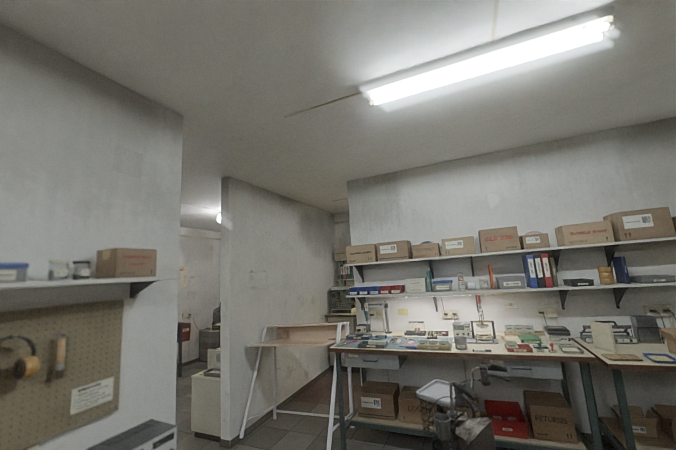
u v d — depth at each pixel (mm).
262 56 1471
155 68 1497
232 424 2756
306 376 4023
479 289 2755
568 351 2020
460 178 3087
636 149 2532
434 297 2876
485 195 2969
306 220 4582
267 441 2775
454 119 2254
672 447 1906
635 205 2487
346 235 5449
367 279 3346
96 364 1304
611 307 2463
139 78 1560
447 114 2172
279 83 1688
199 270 6060
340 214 5554
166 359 1629
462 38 1444
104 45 1328
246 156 2667
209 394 2918
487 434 1649
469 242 2731
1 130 1134
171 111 1862
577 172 2683
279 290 3708
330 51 1470
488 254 2638
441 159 3094
